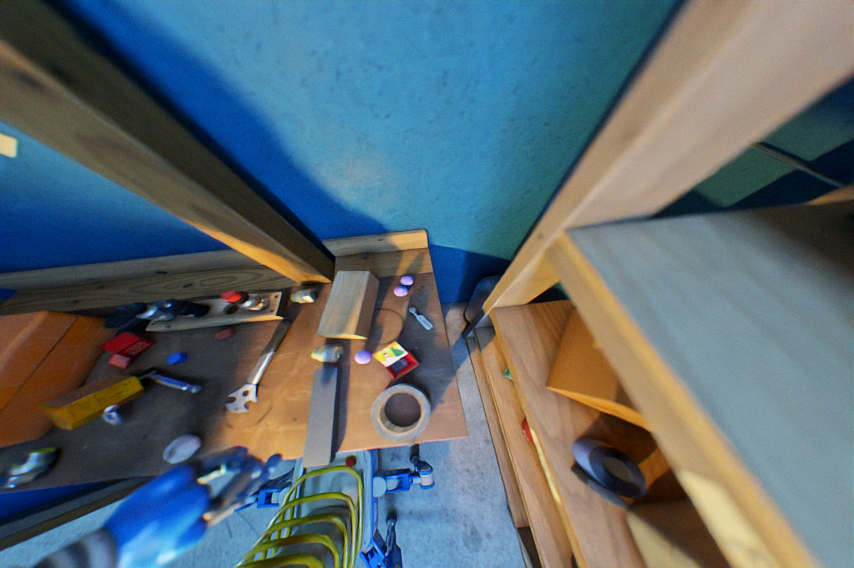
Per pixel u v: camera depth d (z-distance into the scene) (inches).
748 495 4.59
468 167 17.83
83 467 16.54
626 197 7.41
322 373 18.70
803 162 14.93
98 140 9.03
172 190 11.63
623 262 7.78
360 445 16.49
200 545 35.59
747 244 7.98
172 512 8.54
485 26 10.34
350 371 19.58
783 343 5.98
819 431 4.89
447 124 14.42
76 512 28.64
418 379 18.93
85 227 19.42
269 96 11.97
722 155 6.10
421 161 16.83
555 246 9.63
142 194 11.66
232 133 13.51
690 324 6.40
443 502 37.07
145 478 35.38
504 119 14.51
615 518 13.26
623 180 6.61
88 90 8.07
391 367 19.48
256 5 9.04
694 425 5.37
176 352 21.39
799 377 5.50
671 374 5.70
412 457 39.42
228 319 21.65
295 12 9.33
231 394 18.78
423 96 12.76
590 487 12.99
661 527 11.49
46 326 18.71
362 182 18.09
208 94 11.60
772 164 16.21
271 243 17.03
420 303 23.19
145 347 21.40
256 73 11.02
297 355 20.64
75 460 16.81
